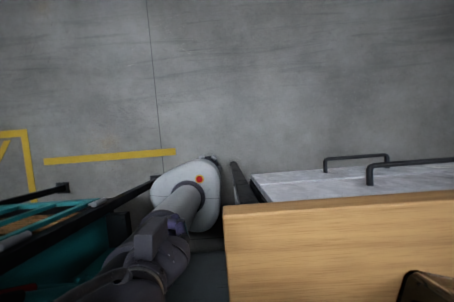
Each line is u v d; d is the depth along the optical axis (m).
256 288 0.184
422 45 1.016
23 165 1.107
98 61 1.058
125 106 1.071
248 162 1.078
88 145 1.091
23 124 1.091
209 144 1.076
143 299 0.084
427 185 0.256
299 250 0.181
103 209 0.595
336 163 1.068
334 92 1.042
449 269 0.179
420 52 1.019
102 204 0.611
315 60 1.033
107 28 1.044
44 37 1.055
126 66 1.056
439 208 0.175
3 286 0.342
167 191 0.829
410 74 1.027
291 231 0.180
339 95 1.043
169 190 0.829
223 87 1.053
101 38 1.049
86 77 1.065
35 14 1.047
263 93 1.051
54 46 1.057
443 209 0.175
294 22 1.022
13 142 1.099
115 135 1.084
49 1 1.041
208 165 0.822
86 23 1.045
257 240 0.181
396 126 1.048
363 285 0.182
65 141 1.092
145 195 1.104
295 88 1.045
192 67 1.049
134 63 1.054
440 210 0.175
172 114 1.069
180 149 1.081
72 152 1.096
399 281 0.181
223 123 1.066
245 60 1.041
